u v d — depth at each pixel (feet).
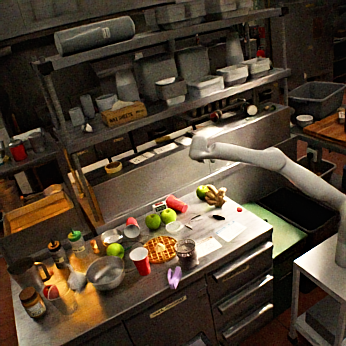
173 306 4.381
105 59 13.111
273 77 6.425
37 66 4.365
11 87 11.814
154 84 5.671
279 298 6.237
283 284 6.085
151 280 4.355
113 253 4.704
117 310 3.990
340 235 4.389
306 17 16.128
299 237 5.716
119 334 4.067
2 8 7.736
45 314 4.112
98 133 5.105
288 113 6.876
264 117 6.562
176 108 5.579
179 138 6.341
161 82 5.758
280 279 5.934
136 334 4.224
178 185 6.066
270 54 18.986
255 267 5.018
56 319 4.009
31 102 12.370
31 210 6.433
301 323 5.536
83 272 4.733
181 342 4.776
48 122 11.671
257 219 5.083
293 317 5.516
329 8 16.728
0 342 7.155
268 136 6.804
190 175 6.125
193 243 4.876
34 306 3.981
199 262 4.493
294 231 5.884
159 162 5.690
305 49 16.858
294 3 15.971
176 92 5.564
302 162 9.749
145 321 4.217
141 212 5.827
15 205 6.543
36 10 8.137
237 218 5.206
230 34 6.402
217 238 4.871
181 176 6.029
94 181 5.386
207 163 6.226
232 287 4.898
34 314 4.024
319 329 5.204
